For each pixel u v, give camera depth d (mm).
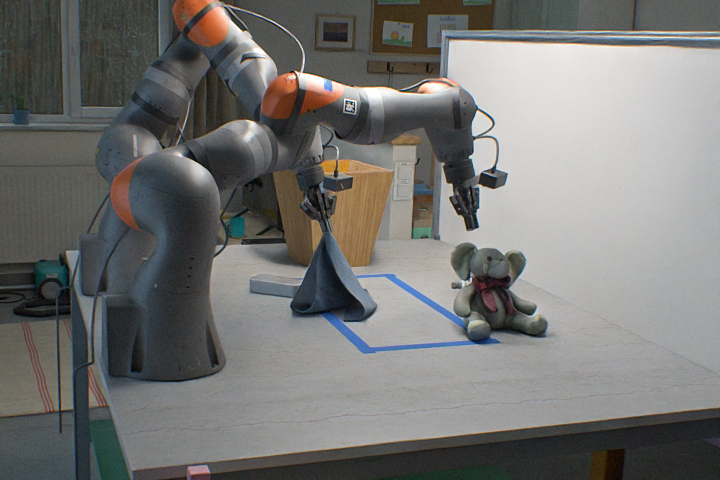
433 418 1855
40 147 5786
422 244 3448
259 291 2716
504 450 1834
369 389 1997
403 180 3990
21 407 3968
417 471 1781
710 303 2185
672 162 2291
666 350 2330
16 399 4052
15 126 5695
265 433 1757
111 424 3250
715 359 2176
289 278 2739
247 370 2084
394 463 1762
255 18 6060
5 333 4919
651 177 2367
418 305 2648
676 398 2010
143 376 1999
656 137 2344
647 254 2393
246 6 6025
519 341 2358
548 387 2047
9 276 5869
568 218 2723
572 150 2692
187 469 1544
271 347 2244
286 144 2276
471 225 2446
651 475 3572
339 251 2542
